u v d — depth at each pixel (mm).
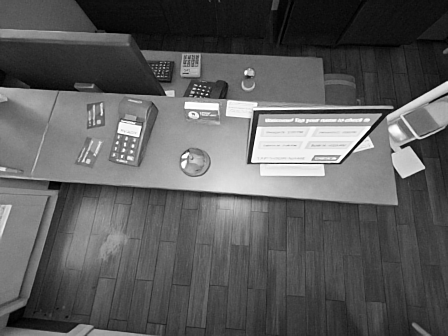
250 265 1374
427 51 1767
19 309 1305
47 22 1360
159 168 469
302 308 1302
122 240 1438
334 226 1423
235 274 1363
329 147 382
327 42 1722
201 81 855
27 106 520
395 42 1662
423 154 1536
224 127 491
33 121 509
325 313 1292
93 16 1673
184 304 1326
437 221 1413
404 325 1264
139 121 453
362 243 1390
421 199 1453
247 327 1284
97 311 1329
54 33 445
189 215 1469
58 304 1346
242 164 466
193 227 1447
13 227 1292
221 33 1744
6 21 1126
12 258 1299
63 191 1539
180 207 1485
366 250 1378
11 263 1295
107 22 1721
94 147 486
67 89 642
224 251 1401
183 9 1552
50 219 1485
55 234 1461
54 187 1497
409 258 1359
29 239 1401
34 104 521
